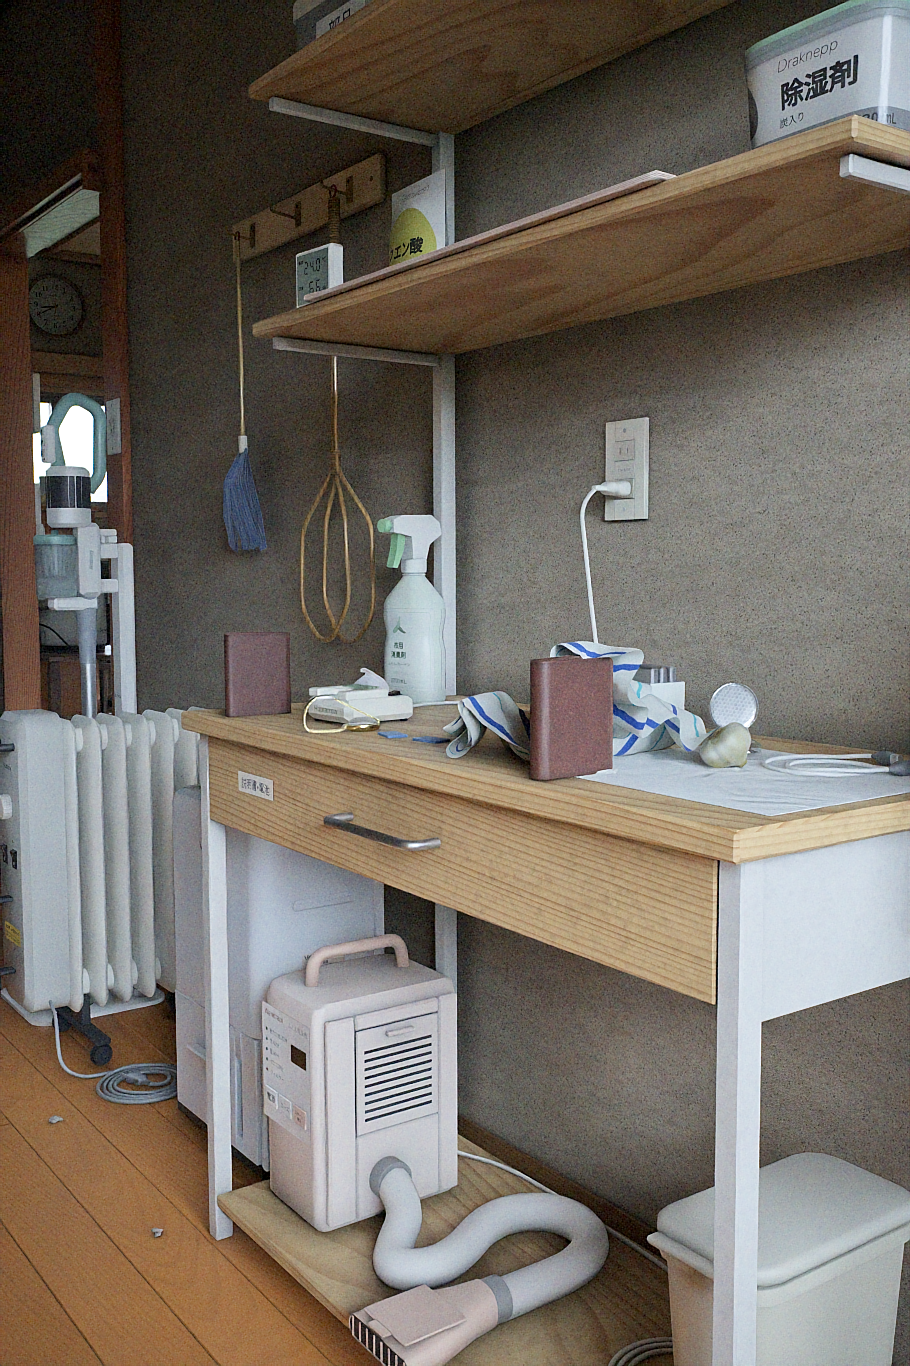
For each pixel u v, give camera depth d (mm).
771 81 1022
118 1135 2014
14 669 3703
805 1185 1147
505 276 1334
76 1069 2281
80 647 2615
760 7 1372
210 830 1650
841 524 1322
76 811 2277
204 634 2605
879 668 1293
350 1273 1498
